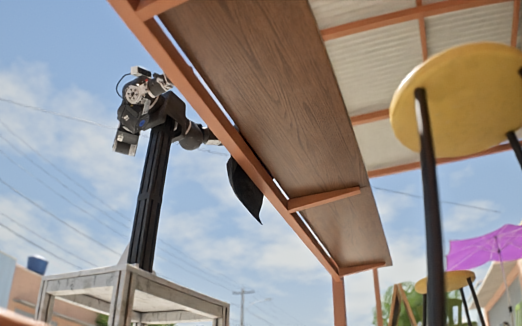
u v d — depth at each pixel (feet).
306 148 4.077
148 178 4.315
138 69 3.748
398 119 2.349
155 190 4.264
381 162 18.757
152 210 4.135
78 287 3.078
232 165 3.948
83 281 3.080
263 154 4.178
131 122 3.956
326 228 5.834
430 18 11.613
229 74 3.188
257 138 3.937
